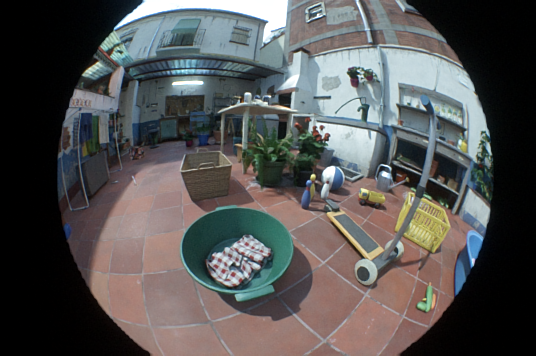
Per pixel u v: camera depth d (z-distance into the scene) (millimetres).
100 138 576
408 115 1365
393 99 1512
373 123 1986
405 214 553
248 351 130
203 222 498
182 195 882
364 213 837
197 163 1180
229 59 2472
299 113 2958
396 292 246
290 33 2912
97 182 533
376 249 447
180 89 3631
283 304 315
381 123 1787
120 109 2248
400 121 1236
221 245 535
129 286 161
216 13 2407
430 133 211
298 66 2752
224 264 406
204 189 848
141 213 581
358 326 178
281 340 180
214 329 185
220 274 377
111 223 374
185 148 2556
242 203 891
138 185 883
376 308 221
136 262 286
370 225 707
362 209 887
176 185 1009
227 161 997
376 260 381
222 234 559
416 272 283
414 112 1247
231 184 1144
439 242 295
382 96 1611
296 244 593
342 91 2330
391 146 1422
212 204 836
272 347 153
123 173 1058
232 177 1287
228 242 559
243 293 243
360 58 1695
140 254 335
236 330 201
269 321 249
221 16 2674
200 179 798
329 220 773
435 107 793
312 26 2199
